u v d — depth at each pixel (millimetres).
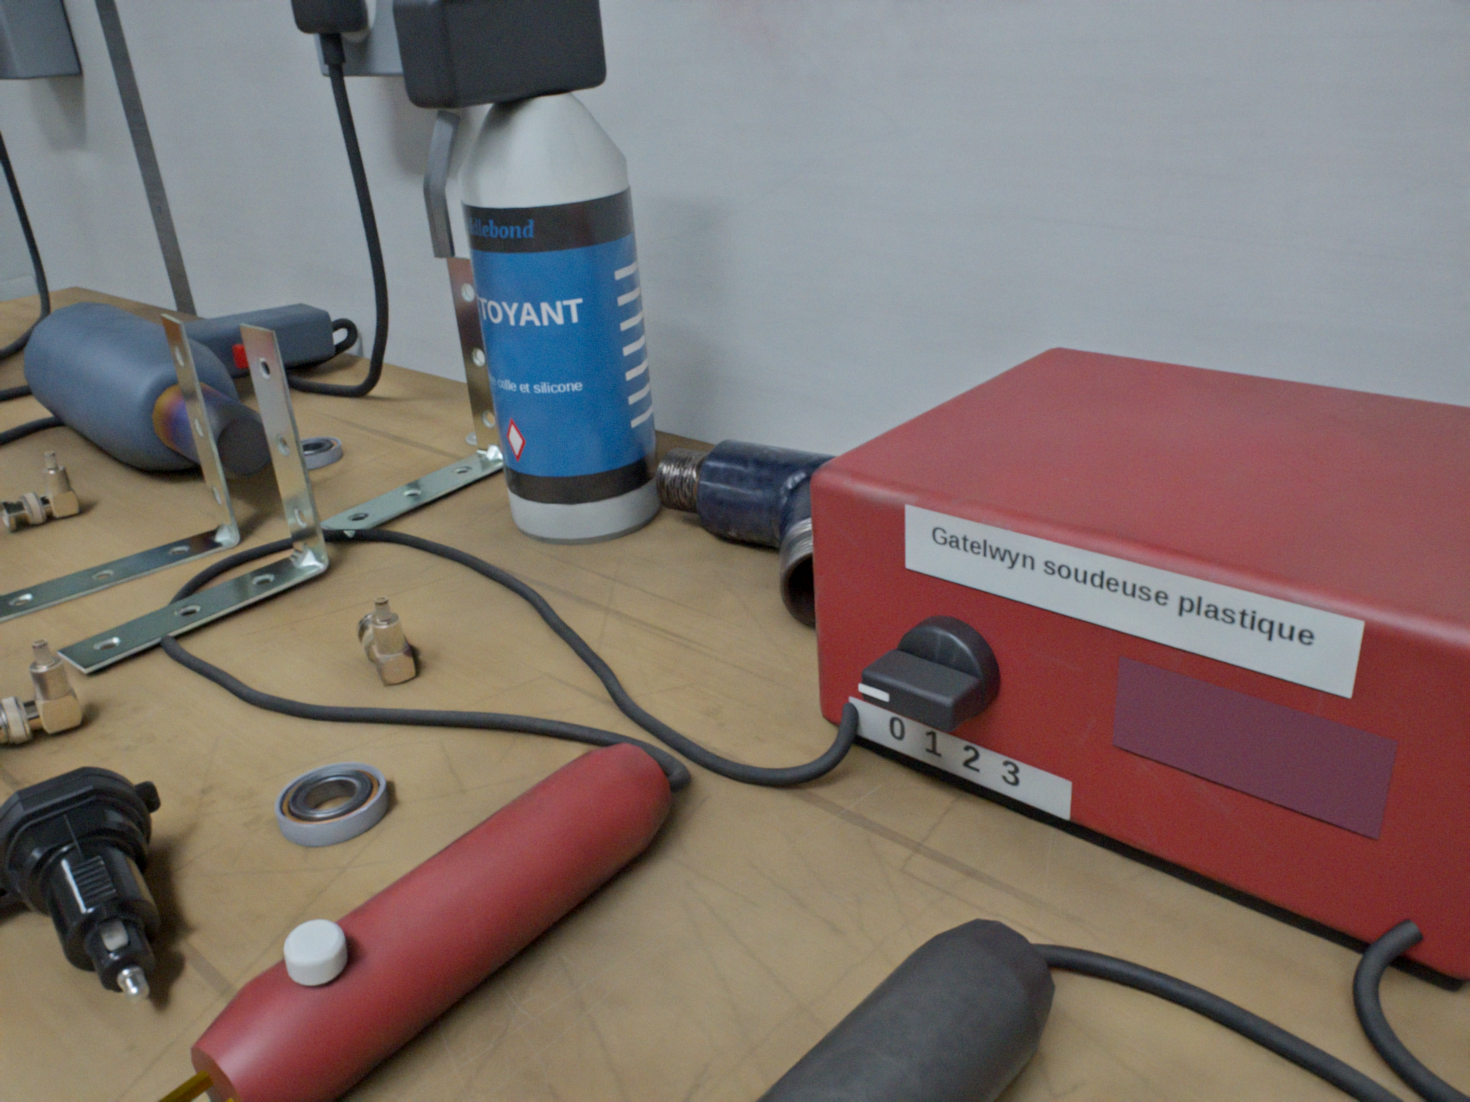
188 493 598
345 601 478
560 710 395
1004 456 328
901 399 529
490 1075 263
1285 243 400
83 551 541
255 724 400
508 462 509
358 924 265
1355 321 395
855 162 500
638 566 489
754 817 338
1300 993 269
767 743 370
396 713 391
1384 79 365
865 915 300
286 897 321
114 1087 267
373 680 421
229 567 511
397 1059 269
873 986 279
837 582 338
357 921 266
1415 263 377
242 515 567
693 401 617
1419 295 380
